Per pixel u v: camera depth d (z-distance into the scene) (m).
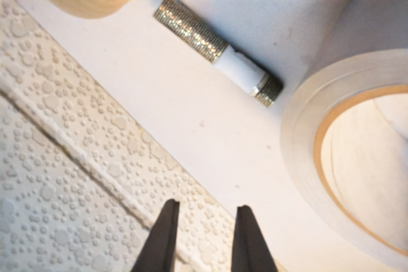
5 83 0.328
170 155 0.350
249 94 0.258
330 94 0.186
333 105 0.189
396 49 0.162
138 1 0.269
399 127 0.247
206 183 0.351
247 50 0.258
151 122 0.334
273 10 0.235
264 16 0.240
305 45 0.240
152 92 0.313
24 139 0.327
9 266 0.309
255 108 0.282
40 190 0.326
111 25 0.290
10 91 0.328
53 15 0.307
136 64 0.303
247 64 0.254
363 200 0.229
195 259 0.373
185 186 0.380
